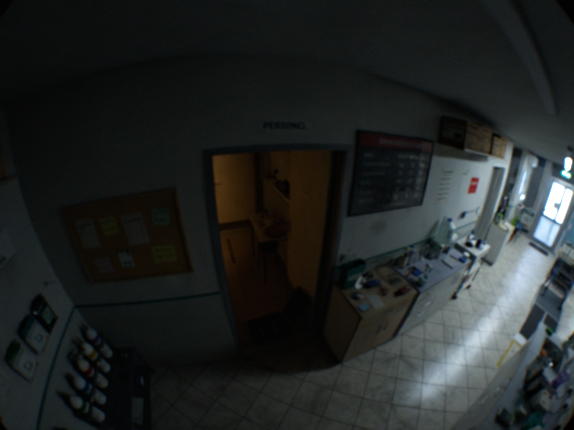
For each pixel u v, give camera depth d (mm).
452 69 701
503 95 719
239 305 2755
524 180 3567
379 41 645
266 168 3576
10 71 234
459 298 2639
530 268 2944
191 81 942
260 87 1080
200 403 1499
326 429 1327
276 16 522
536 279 2589
